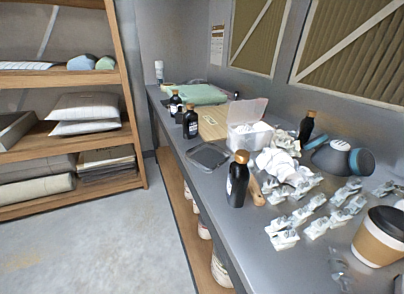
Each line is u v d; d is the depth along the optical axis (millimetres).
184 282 984
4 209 1223
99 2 1189
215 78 1489
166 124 796
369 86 555
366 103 561
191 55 1506
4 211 1210
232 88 1269
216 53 1392
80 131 1178
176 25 1354
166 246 1151
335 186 472
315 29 670
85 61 991
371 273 297
